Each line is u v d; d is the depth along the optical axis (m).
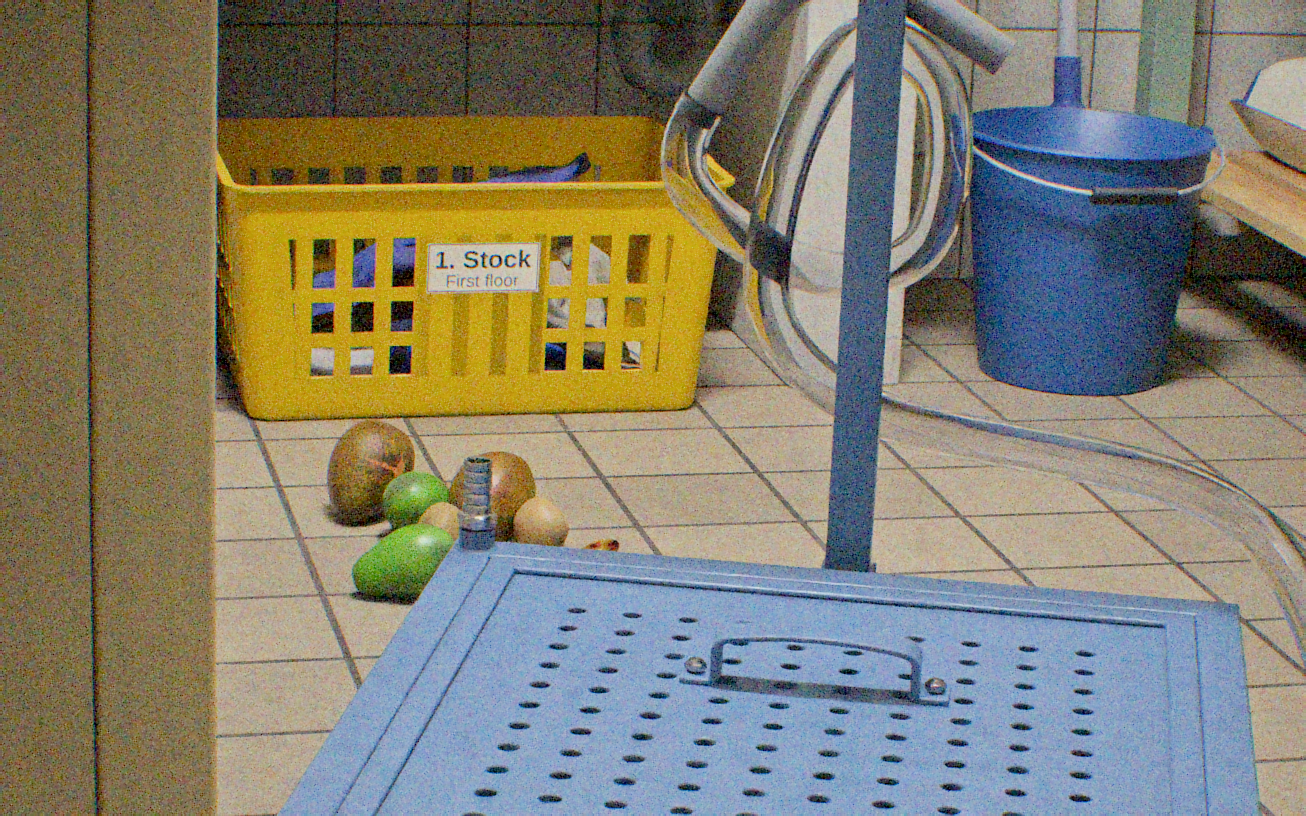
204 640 0.890
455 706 1.874
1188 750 1.851
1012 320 3.293
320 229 2.996
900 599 2.084
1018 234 3.250
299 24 3.481
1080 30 3.714
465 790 1.754
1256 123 3.692
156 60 0.834
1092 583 2.718
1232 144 3.810
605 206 3.058
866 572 2.155
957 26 2.068
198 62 0.837
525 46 3.554
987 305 3.321
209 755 0.901
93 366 0.857
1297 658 2.561
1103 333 3.269
